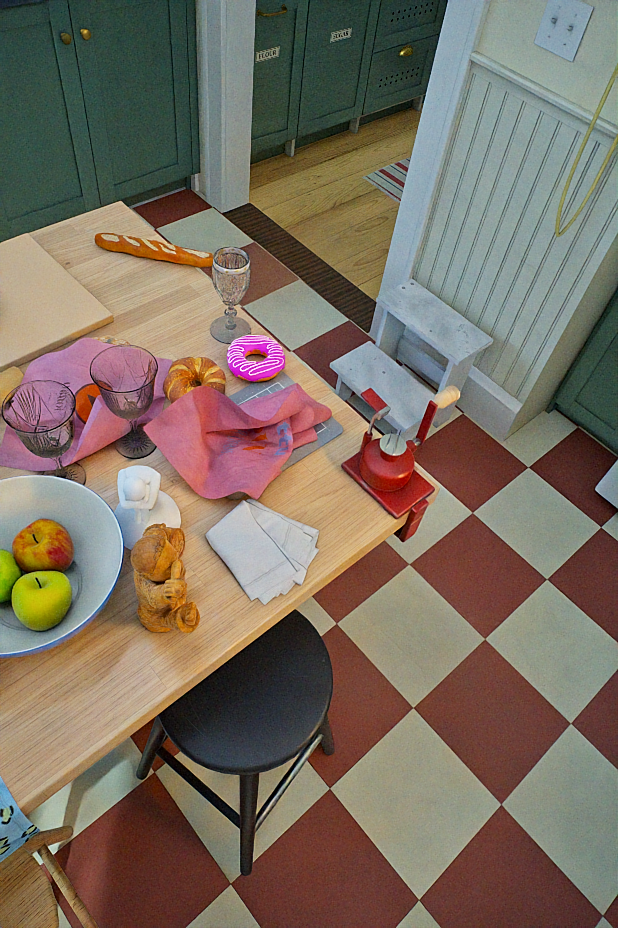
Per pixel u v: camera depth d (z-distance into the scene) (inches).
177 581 28.81
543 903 60.56
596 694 72.80
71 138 98.26
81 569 35.76
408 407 84.40
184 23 97.96
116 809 61.51
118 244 52.10
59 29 87.09
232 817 53.02
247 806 48.05
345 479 41.89
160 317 48.86
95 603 33.77
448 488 87.31
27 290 48.08
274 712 43.67
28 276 48.97
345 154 134.41
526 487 88.74
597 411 89.78
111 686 32.94
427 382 98.48
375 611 75.90
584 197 67.07
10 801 29.50
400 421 82.86
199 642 34.72
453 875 61.14
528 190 71.40
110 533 35.00
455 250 83.00
